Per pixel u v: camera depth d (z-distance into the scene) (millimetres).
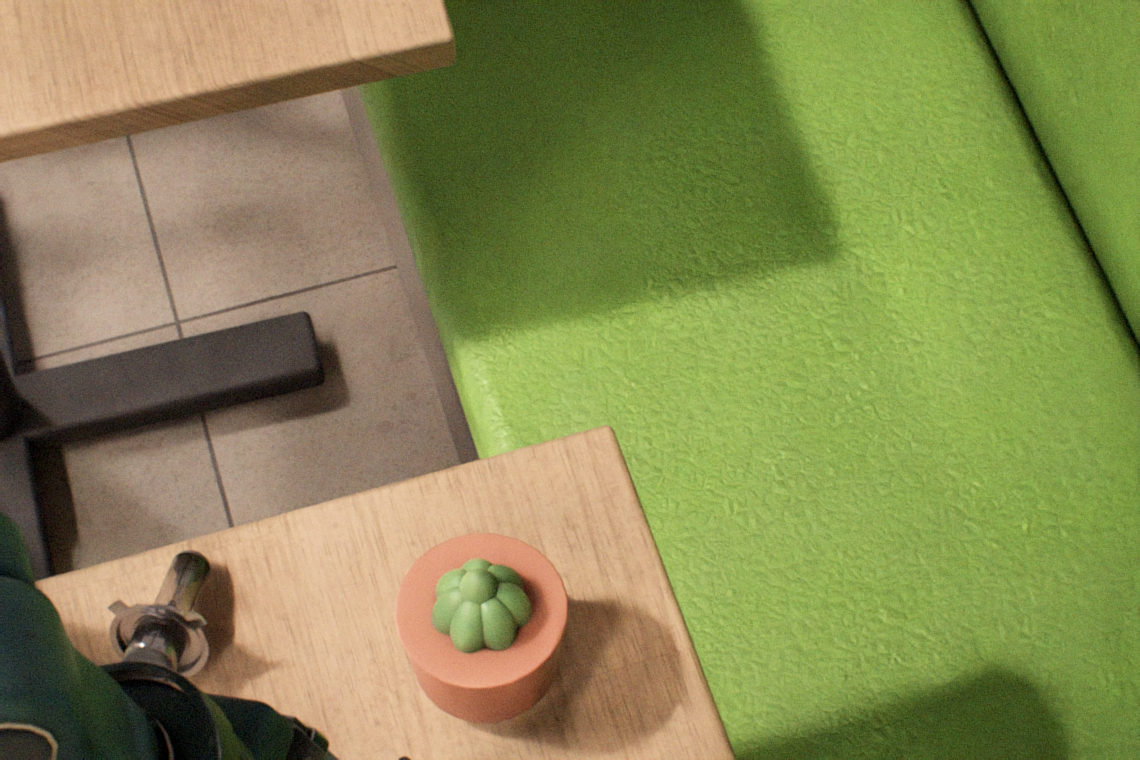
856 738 1419
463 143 1629
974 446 1512
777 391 1533
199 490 2031
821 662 1443
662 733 1119
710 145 1626
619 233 1592
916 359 1543
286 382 2048
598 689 1130
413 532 1171
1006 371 1538
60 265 2142
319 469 2039
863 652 1445
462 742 1118
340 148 2199
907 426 1519
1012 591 1463
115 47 1316
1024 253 1581
